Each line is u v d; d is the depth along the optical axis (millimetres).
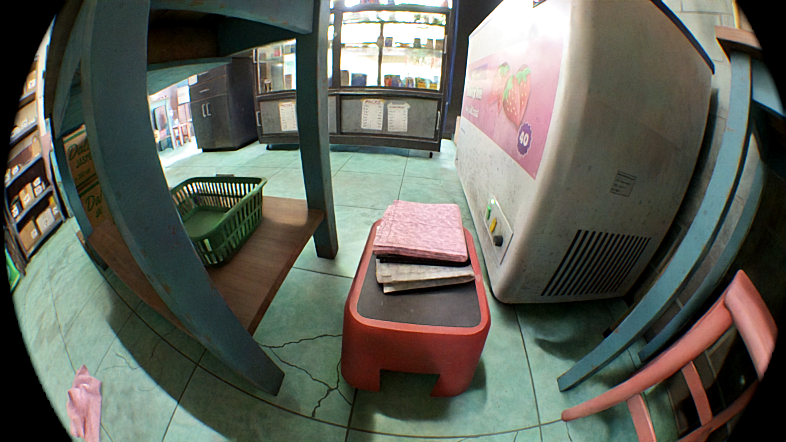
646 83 201
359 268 384
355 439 280
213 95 1399
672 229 361
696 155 218
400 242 354
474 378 399
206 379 299
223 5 137
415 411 339
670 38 121
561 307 552
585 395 307
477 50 840
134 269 296
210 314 198
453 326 293
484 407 338
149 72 200
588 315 511
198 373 302
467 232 492
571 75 254
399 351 299
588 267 431
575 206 355
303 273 635
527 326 509
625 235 372
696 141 202
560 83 284
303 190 1092
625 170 298
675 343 187
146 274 133
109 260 277
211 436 194
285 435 258
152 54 195
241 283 357
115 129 68
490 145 686
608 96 241
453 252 340
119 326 268
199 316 178
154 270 124
